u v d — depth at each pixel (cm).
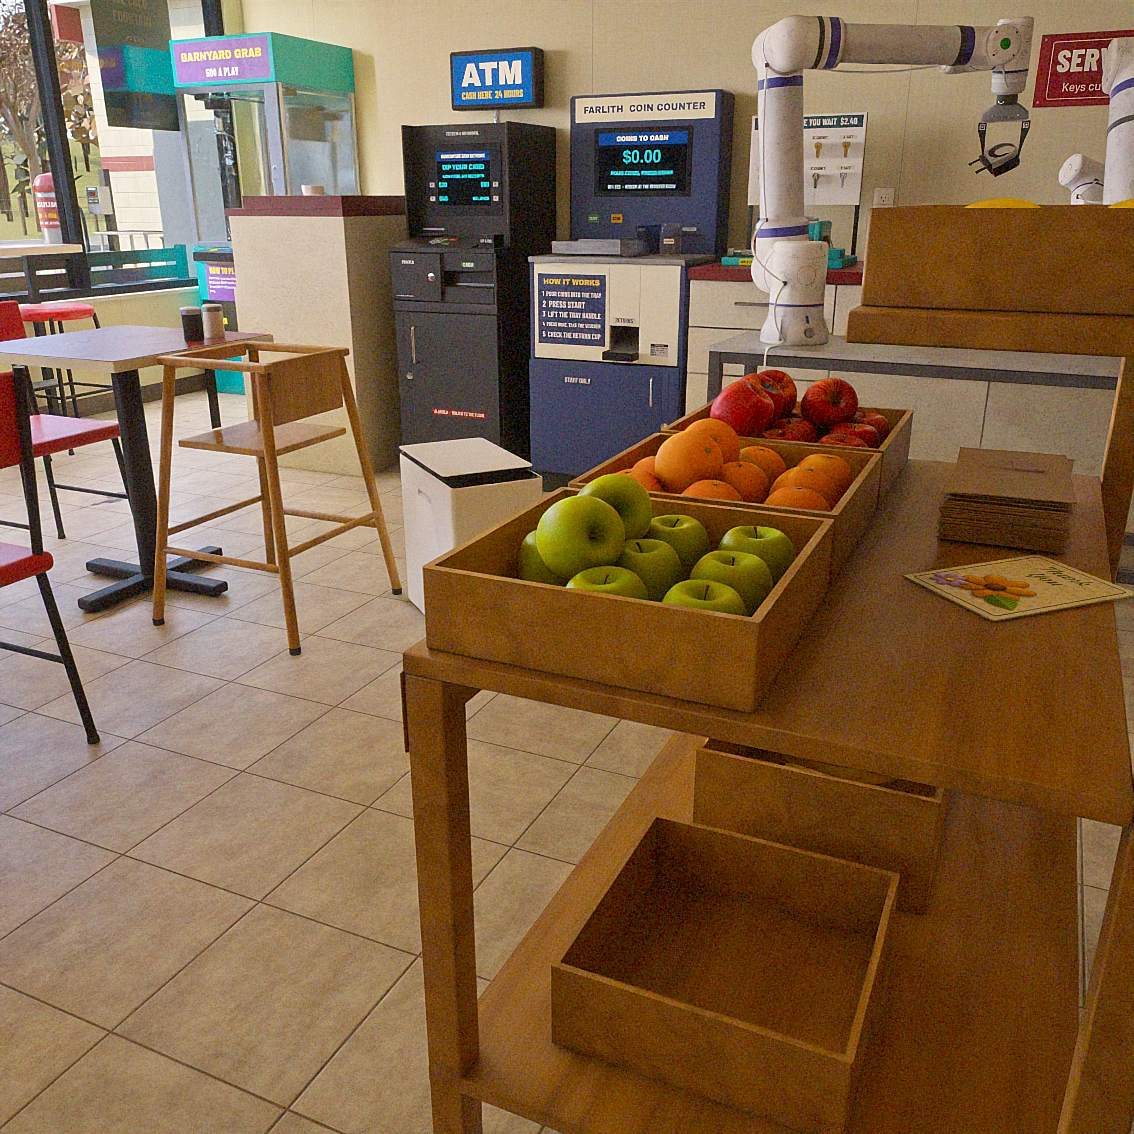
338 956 161.5
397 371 451.8
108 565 322.6
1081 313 61.0
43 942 164.8
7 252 466.6
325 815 198.4
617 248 377.8
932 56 280.8
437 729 88.7
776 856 121.8
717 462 112.2
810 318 295.6
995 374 265.1
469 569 92.0
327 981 156.3
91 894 176.1
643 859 124.9
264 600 304.8
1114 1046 71.3
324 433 281.3
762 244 308.5
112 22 554.6
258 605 301.1
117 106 564.9
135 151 1423.2
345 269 409.9
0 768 215.2
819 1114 94.3
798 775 126.0
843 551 106.2
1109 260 59.4
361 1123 132.3
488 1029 108.0
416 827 93.5
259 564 267.3
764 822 130.2
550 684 82.2
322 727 231.5
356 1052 143.3
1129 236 58.7
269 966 159.4
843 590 101.2
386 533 301.9
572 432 398.5
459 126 398.9
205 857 185.9
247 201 419.6
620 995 100.1
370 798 204.0
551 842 189.9
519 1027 108.2
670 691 79.3
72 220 543.4
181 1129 131.5
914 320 62.1
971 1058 104.1
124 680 254.4
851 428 140.0
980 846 138.1
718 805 132.3
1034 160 351.6
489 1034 107.3
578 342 387.7
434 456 277.6
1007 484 115.5
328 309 419.3
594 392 389.2
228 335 304.1
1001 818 144.3
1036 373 260.7
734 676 76.6
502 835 192.0
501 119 427.4
